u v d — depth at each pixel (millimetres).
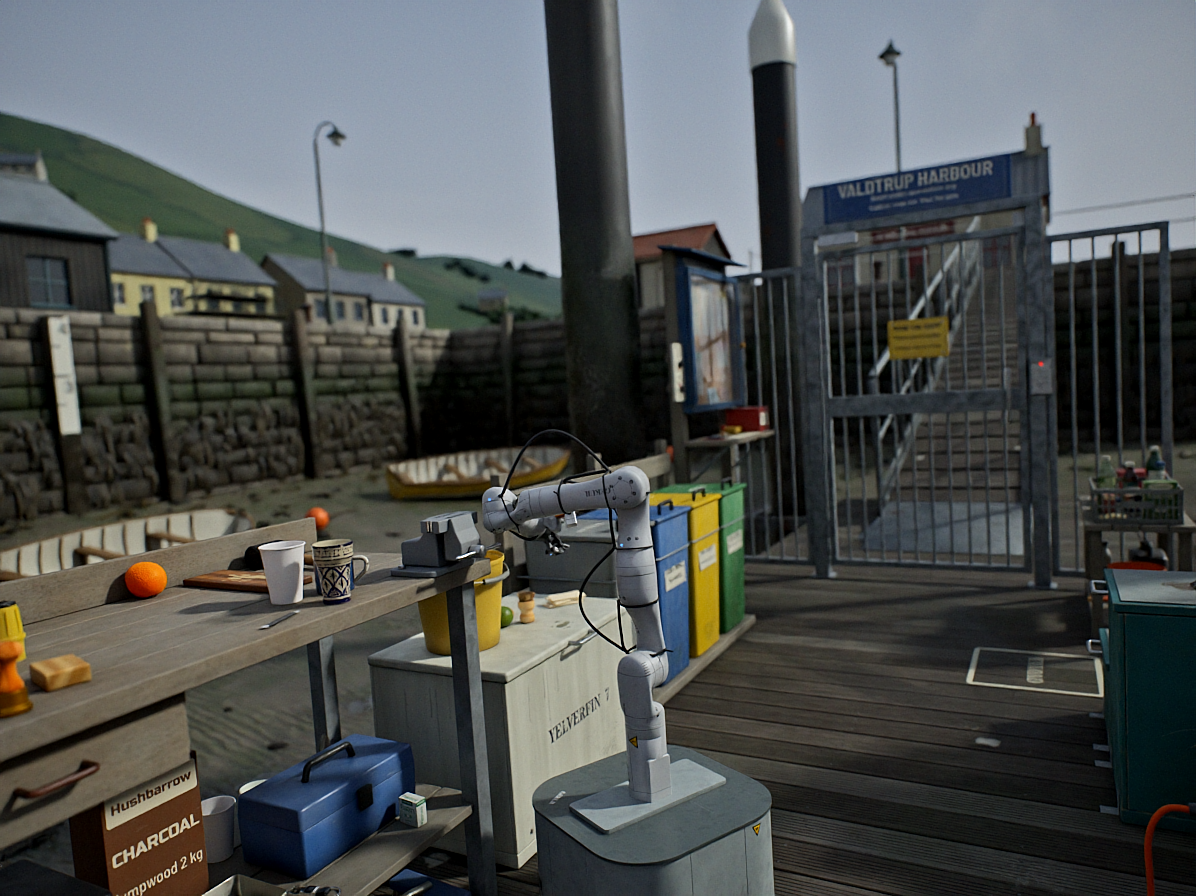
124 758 1262
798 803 2446
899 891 2004
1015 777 2517
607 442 4465
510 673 2162
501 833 2211
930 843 2198
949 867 2087
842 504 7984
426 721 2299
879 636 3940
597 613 2667
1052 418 4515
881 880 2052
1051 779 2492
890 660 3603
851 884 2046
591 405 4466
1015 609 4229
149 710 1299
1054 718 2913
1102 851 2112
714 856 1741
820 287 5028
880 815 2351
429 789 2122
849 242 4872
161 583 1819
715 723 3059
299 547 1693
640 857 1683
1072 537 5845
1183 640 2128
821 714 3077
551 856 1868
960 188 4627
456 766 2263
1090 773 2513
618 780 2019
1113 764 2492
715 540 3845
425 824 1946
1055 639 3737
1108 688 2645
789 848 2217
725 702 3251
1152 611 2154
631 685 1874
